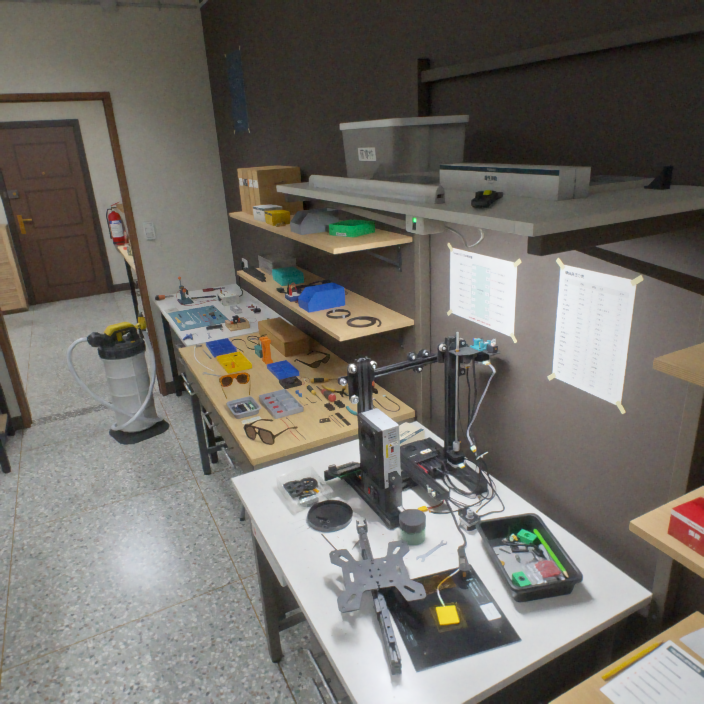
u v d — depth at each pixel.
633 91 1.115
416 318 1.941
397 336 2.185
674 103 1.048
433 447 1.831
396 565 1.314
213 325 3.287
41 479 3.256
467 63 1.469
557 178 0.935
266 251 3.428
